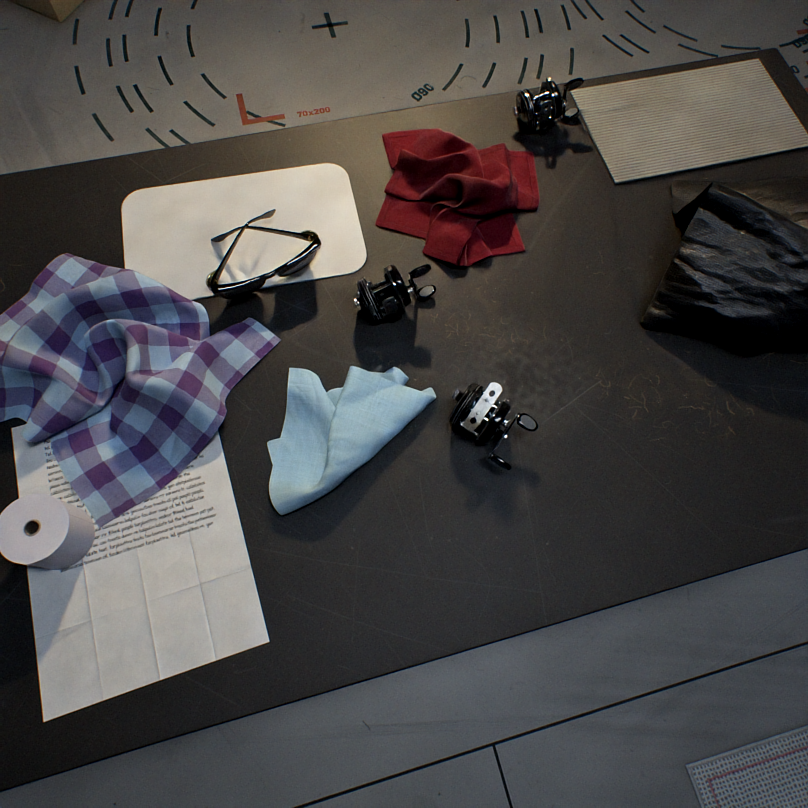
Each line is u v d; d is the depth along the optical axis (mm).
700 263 684
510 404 686
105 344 650
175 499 627
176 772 1181
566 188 807
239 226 755
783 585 1376
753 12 2103
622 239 780
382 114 839
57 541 550
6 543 547
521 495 648
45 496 565
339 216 768
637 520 644
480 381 695
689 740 1249
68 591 588
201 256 736
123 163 785
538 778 1209
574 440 674
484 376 698
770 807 1209
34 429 619
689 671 1298
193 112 1808
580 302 741
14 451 637
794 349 732
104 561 600
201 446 639
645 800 1205
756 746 1248
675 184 812
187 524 618
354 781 1191
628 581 620
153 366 652
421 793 1189
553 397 692
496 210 756
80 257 719
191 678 566
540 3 2067
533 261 760
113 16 1940
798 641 1333
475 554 622
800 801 1216
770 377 716
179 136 1771
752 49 2033
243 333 691
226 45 1918
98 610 583
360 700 1245
